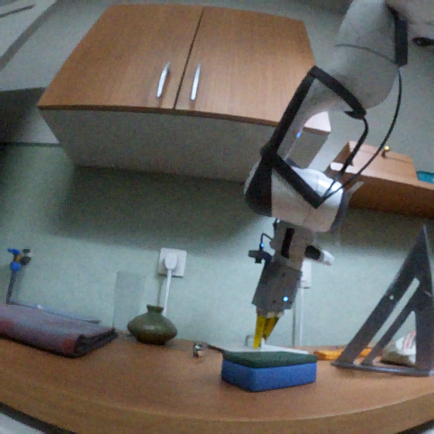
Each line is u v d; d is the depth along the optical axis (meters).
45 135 0.921
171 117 0.623
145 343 0.475
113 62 0.661
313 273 0.792
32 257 0.730
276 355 0.258
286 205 0.412
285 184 0.407
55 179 0.847
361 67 0.303
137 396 0.165
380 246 0.846
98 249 0.766
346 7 1.546
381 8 0.263
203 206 0.852
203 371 0.289
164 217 0.826
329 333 0.719
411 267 0.273
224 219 0.840
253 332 0.710
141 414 0.137
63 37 1.215
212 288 0.752
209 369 0.304
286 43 0.762
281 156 0.401
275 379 0.222
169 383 0.217
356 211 0.893
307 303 0.753
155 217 0.824
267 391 0.214
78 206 0.815
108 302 0.707
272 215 0.440
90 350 0.300
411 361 0.263
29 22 0.621
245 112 0.610
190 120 0.629
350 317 0.742
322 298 0.762
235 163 0.791
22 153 0.880
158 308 0.517
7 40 0.577
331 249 0.828
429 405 0.142
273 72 0.686
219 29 0.764
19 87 1.032
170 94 0.617
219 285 0.757
